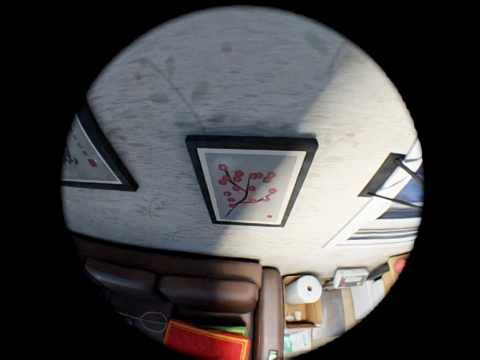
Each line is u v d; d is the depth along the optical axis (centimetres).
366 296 110.4
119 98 27.4
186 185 46.5
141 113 29.9
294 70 23.0
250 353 79.2
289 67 22.8
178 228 70.4
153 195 51.8
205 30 19.5
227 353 61.1
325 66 22.0
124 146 36.6
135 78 24.7
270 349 70.3
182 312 94.5
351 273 94.4
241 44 20.9
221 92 26.5
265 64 22.8
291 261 97.7
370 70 21.0
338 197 46.0
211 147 32.3
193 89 26.3
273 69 23.2
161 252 104.1
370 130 29.2
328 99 25.8
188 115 30.0
